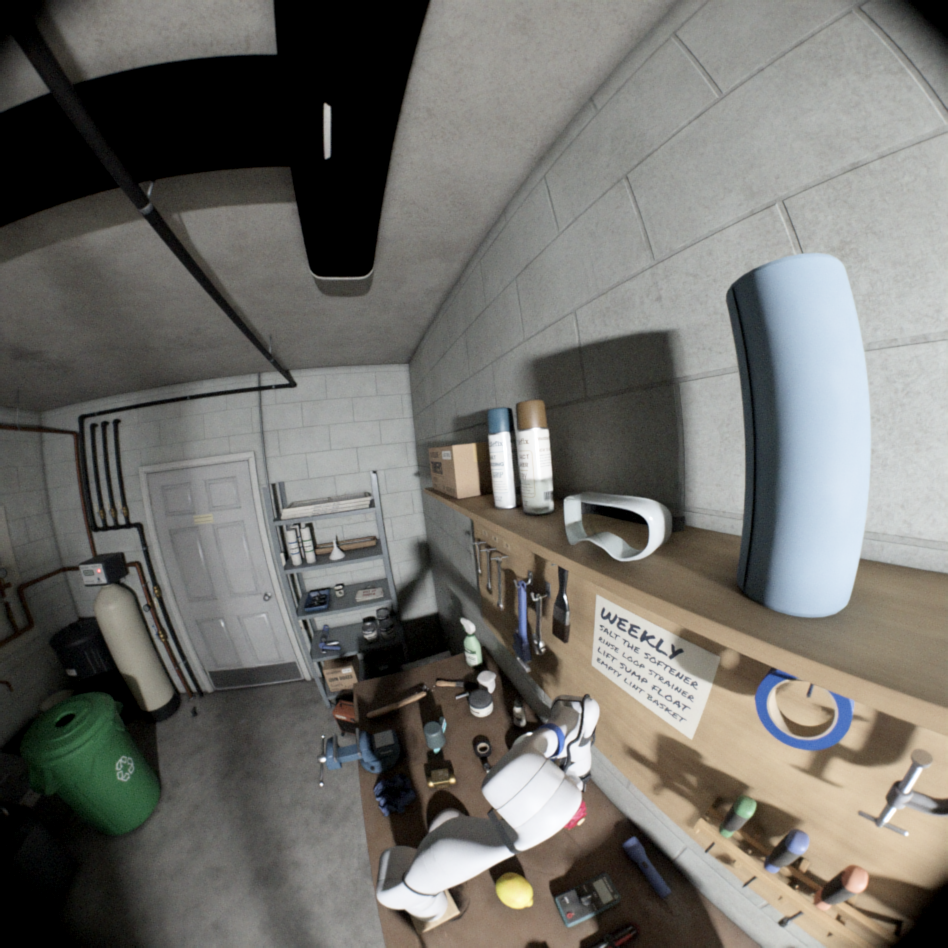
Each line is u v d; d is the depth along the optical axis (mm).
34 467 893
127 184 199
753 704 231
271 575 1848
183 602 1547
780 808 138
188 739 1063
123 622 1116
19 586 613
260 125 255
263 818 735
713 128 182
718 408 311
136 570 1327
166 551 1506
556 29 185
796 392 131
